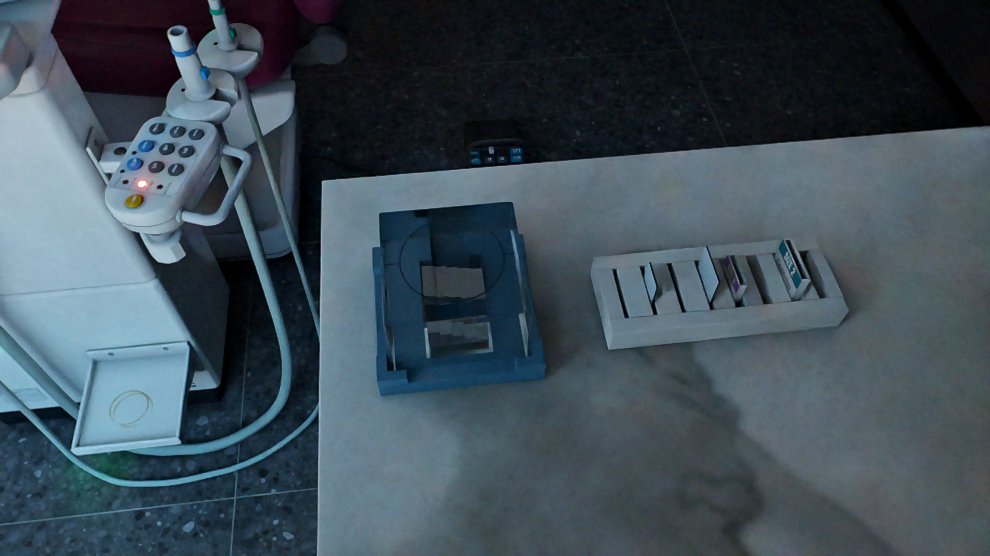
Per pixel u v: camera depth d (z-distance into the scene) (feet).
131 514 4.637
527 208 1.970
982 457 1.588
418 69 7.079
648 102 6.855
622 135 6.604
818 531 1.494
